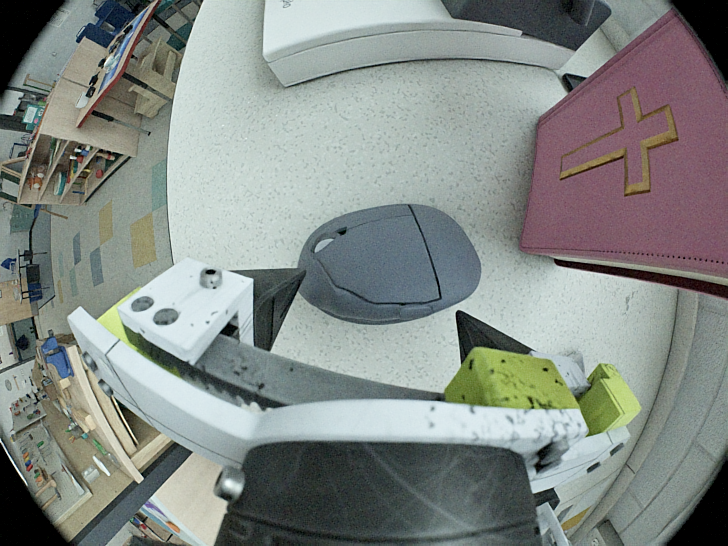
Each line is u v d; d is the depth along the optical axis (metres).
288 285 0.094
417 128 0.157
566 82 0.132
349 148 0.162
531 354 0.061
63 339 0.922
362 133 0.161
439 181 0.160
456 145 0.156
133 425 0.890
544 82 0.140
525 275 0.160
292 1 0.104
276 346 0.182
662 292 0.143
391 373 0.176
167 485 0.605
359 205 0.166
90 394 0.445
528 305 0.162
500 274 0.162
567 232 0.102
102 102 0.641
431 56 0.142
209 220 0.177
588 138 0.083
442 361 0.172
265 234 0.174
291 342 0.180
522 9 0.073
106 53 0.417
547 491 0.108
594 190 0.081
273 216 0.172
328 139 0.163
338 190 0.166
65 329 1.472
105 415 0.503
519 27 0.092
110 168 1.036
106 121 0.736
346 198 0.166
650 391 0.153
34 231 1.577
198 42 0.160
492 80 0.146
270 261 0.175
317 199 0.168
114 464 0.479
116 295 1.217
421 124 0.156
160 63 0.831
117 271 1.194
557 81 0.137
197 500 0.721
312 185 0.167
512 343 0.088
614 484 0.164
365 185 0.164
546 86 0.140
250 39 0.157
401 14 0.101
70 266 1.312
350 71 0.156
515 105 0.147
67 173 0.756
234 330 0.054
